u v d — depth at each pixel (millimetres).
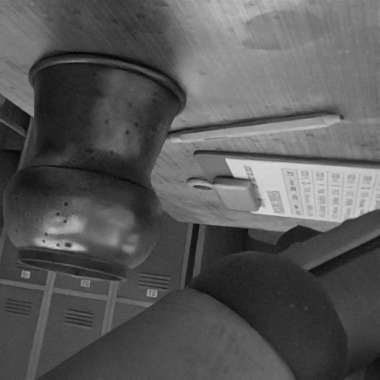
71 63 417
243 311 81
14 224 400
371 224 96
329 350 80
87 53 412
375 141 471
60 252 387
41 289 2626
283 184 609
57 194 382
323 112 435
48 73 428
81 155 401
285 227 824
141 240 398
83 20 368
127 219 386
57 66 423
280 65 379
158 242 2489
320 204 657
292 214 723
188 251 2423
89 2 347
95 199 380
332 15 316
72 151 404
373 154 499
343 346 82
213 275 88
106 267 392
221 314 79
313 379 79
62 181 384
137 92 413
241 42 360
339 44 342
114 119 407
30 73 448
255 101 439
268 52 366
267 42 354
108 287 2505
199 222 895
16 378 2520
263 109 450
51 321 2551
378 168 518
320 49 351
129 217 387
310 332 80
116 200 384
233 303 82
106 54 408
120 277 402
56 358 2482
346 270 88
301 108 436
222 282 85
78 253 385
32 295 2633
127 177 399
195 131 512
